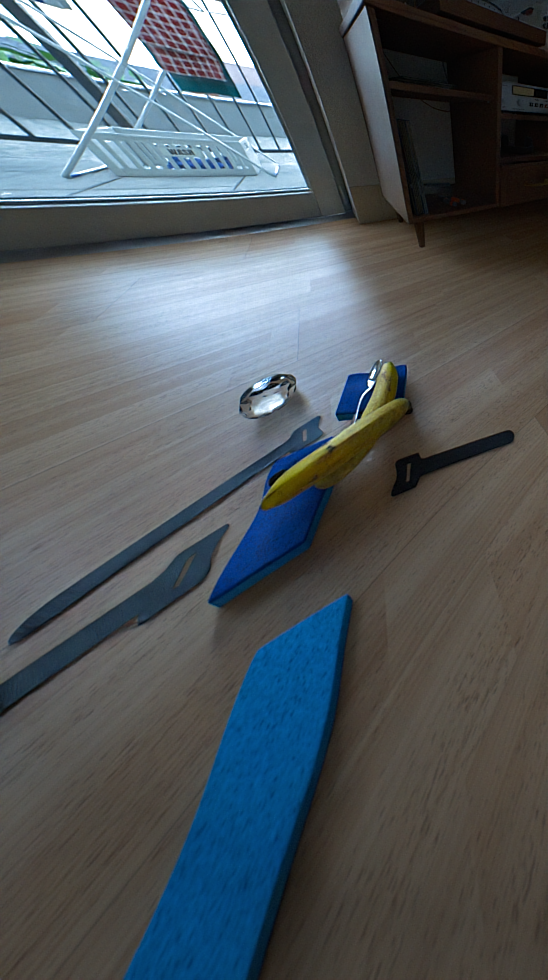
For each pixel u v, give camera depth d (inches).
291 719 9.23
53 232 32.27
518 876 8.62
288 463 13.83
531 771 9.27
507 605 11.07
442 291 28.42
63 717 10.46
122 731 10.12
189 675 10.52
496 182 39.14
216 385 18.47
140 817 9.33
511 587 11.38
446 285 29.46
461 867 8.64
